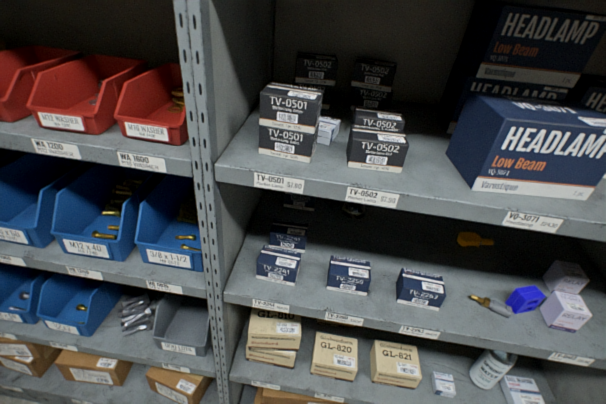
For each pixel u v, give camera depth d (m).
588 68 0.734
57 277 0.938
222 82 0.500
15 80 0.527
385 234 0.867
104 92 0.523
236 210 0.710
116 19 0.814
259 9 0.640
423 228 0.902
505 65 0.590
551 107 0.492
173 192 0.812
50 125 0.522
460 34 0.731
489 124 0.468
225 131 0.551
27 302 0.986
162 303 0.897
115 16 0.811
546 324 0.680
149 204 0.706
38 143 0.518
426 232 0.889
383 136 0.509
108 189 0.839
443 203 0.479
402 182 0.501
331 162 0.532
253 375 0.877
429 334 0.656
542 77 0.598
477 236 0.858
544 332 0.664
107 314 0.975
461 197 0.482
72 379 1.159
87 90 0.632
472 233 0.868
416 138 0.642
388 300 0.693
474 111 0.510
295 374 0.889
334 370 0.862
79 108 0.603
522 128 0.440
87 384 1.163
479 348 1.003
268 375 0.881
